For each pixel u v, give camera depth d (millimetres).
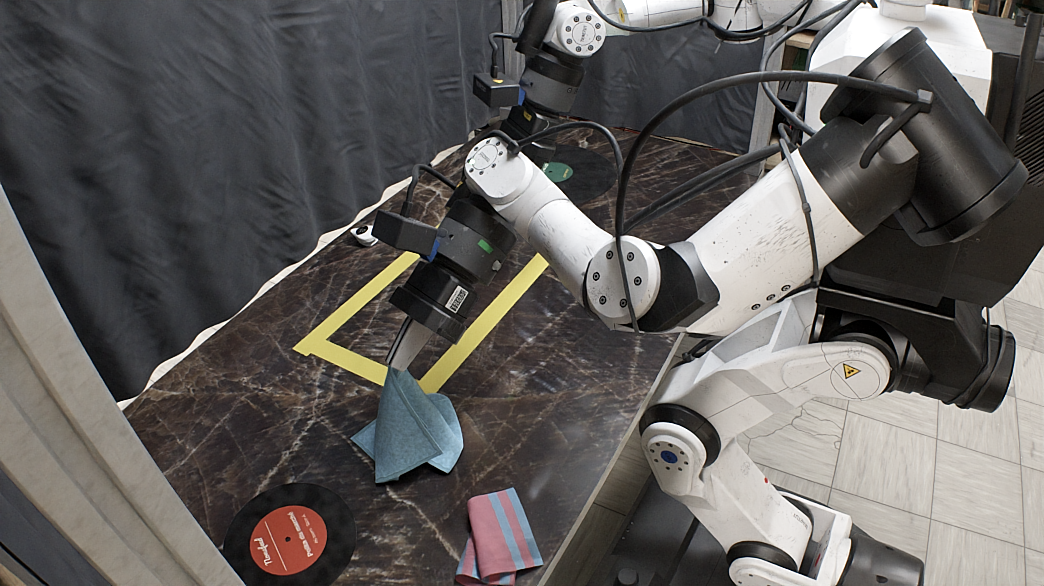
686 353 1078
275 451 827
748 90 1376
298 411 885
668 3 872
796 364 779
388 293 1094
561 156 1477
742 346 974
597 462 805
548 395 900
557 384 916
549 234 662
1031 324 1977
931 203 411
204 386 925
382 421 767
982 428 1632
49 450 147
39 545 225
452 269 727
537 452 821
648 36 1427
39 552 220
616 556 1218
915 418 1692
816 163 447
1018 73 422
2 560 155
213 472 796
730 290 501
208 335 2094
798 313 915
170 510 194
